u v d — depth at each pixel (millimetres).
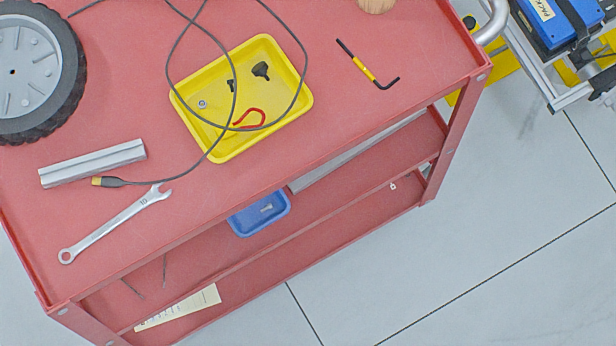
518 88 2257
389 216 2027
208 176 1376
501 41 2270
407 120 1708
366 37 1415
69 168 1364
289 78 1395
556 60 2083
